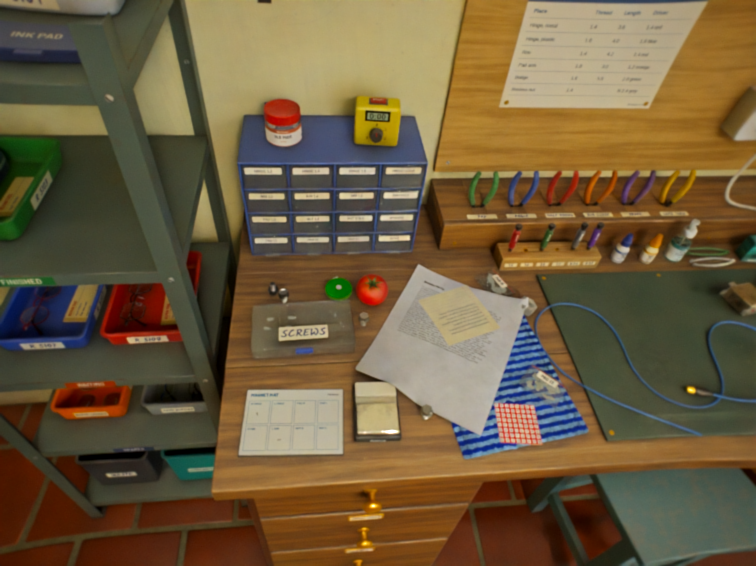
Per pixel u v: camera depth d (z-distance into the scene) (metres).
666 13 0.850
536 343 0.879
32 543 1.344
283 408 0.769
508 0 0.811
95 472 1.270
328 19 0.822
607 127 1.007
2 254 0.716
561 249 1.002
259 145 0.864
